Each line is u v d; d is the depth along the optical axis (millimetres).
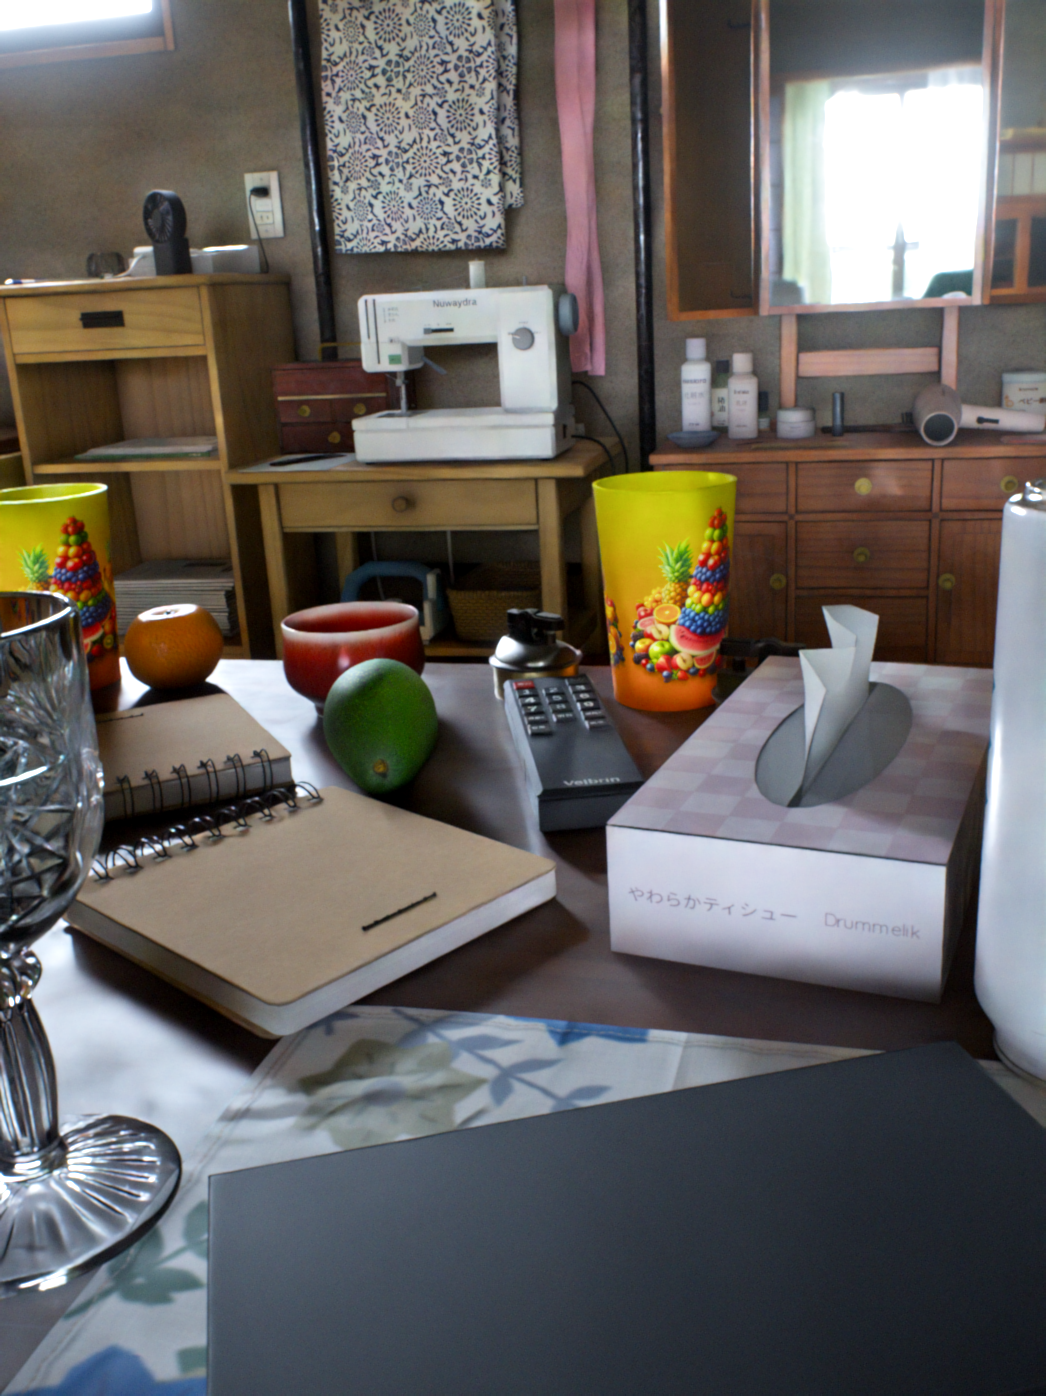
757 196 2214
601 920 502
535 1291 290
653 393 2424
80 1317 315
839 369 2296
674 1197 318
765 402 2337
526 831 589
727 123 2158
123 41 2536
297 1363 274
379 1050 421
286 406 2370
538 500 2103
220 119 2548
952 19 2072
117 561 2748
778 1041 415
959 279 2181
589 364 2429
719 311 2233
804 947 445
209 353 2304
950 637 2093
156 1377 296
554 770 599
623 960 471
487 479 2118
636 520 711
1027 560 346
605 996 447
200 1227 344
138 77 2563
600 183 2411
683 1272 293
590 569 2431
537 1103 389
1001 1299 281
